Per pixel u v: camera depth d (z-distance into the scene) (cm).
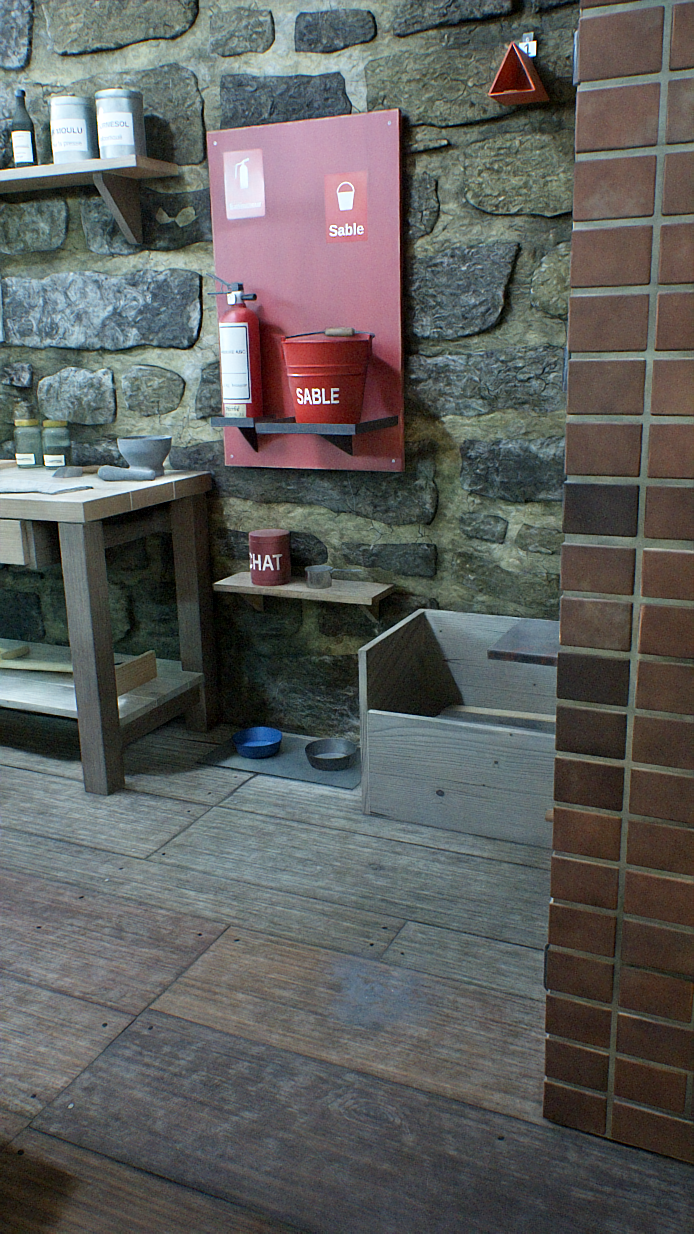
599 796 142.1
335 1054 176.0
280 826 258.4
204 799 274.6
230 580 300.5
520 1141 156.1
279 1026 183.6
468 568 281.3
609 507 131.5
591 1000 151.2
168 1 276.4
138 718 289.1
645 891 142.7
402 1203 145.4
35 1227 143.0
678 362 123.5
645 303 123.5
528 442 265.3
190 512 302.1
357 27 257.2
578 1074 154.9
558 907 149.1
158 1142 157.5
